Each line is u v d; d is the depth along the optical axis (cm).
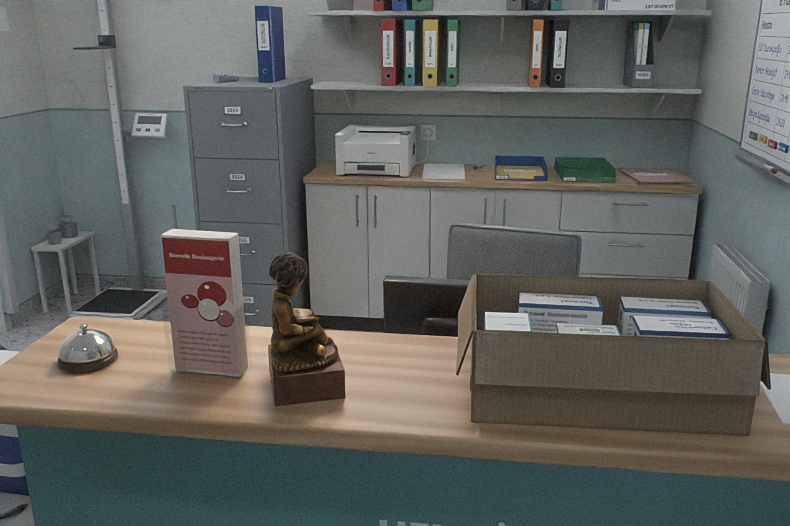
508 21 374.2
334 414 96.0
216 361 105.5
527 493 104.9
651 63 351.7
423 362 110.8
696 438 90.5
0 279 384.8
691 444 89.2
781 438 90.5
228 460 109.8
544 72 379.7
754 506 100.9
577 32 371.6
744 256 290.1
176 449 110.4
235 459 109.6
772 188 263.8
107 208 435.9
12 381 104.8
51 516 117.7
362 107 397.5
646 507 103.1
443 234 365.6
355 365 109.9
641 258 356.4
